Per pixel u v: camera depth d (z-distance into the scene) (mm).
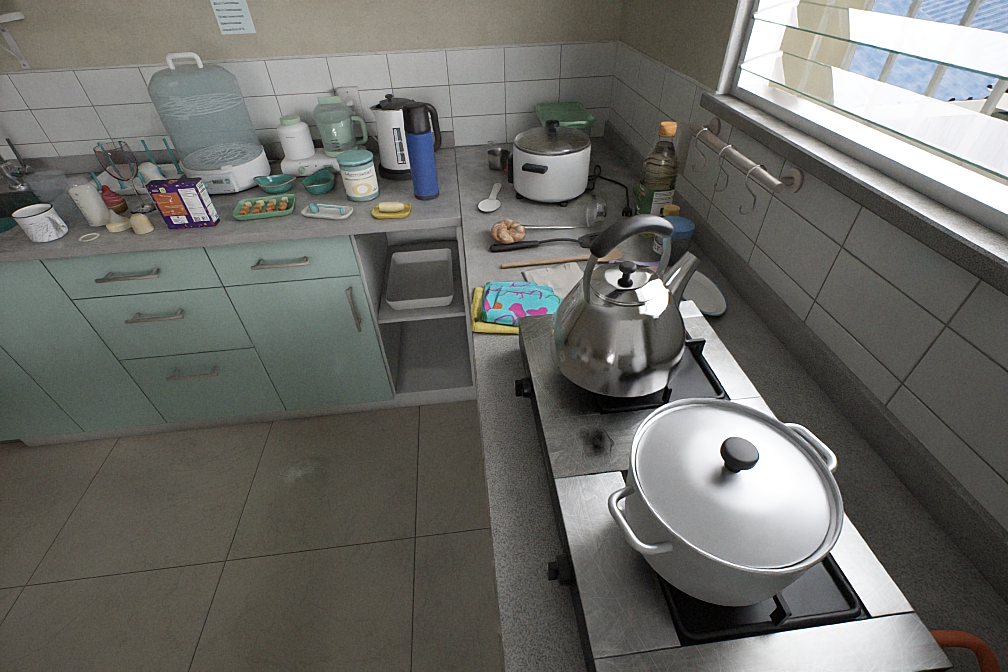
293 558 1479
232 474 1722
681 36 1184
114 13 1421
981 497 568
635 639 455
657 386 642
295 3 1455
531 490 666
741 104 986
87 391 1638
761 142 881
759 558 384
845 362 757
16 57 1450
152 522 1586
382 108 1436
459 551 1481
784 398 784
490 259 1150
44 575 1460
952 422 594
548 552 599
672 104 1263
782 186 807
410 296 1718
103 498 1661
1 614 1377
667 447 461
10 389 1594
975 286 553
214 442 1836
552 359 701
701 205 1161
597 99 1737
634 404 678
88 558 1497
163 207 1281
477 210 1361
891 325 667
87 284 1378
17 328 1445
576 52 1630
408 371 1944
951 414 594
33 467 1770
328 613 1354
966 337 568
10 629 1346
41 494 1680
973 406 567
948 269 581
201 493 1665
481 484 1661
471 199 1420
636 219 572
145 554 1502
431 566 1448
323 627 1327
